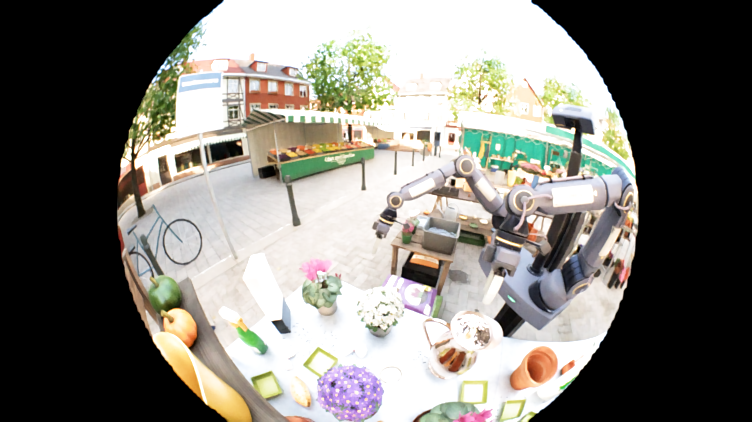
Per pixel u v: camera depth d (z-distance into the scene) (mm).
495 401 237
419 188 643
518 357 353
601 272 1244
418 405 288
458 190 2277
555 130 3154
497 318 865
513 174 1701
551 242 495
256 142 6214
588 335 581
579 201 203
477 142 8495
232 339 980
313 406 273
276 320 449
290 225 2919
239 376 130
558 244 524
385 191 4677
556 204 235
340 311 602
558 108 350
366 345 479
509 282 548
